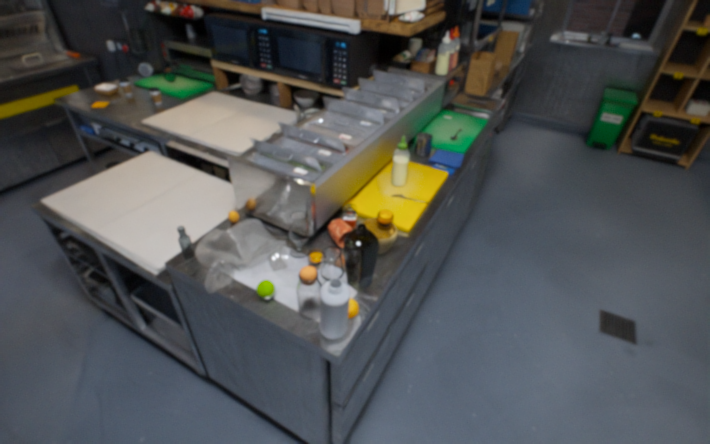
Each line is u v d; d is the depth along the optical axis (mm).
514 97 4669
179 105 2568
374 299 1273
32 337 2133
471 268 2666
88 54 3482
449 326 2270
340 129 1757
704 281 2628
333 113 1906
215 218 1745
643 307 2428
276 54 2355
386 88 2067
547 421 1844
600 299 2472
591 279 2613
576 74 4273
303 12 2223
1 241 2754
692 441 1789
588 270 2683
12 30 3269
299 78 2363
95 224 1688
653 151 3921
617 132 4049
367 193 1745
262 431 1771
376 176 1866
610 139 4117
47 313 2265
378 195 1734
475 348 2155
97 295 2171
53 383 1926
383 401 1899
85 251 1943
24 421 1777
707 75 3482
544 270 2671
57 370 1982
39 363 2010
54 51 3518
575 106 4443
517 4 3823
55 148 3399
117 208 1785
